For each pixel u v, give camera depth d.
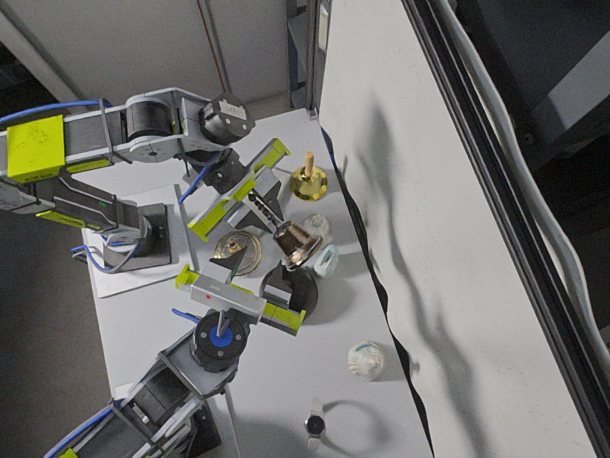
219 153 0.618
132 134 0.562
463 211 0.484
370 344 0.945
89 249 1.016
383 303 1.742
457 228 0.514
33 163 0.567
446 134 0.484
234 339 0.524
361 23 0.643
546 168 0.851
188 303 0.997
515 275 0.431
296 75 1.737
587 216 1.061
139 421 0.522
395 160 0.676
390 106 0.614
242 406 0.942
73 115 0.580
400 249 0.763
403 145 0.622
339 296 1.006
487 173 0.353
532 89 0.416
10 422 1.610
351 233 1.045
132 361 0.963
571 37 0.432
